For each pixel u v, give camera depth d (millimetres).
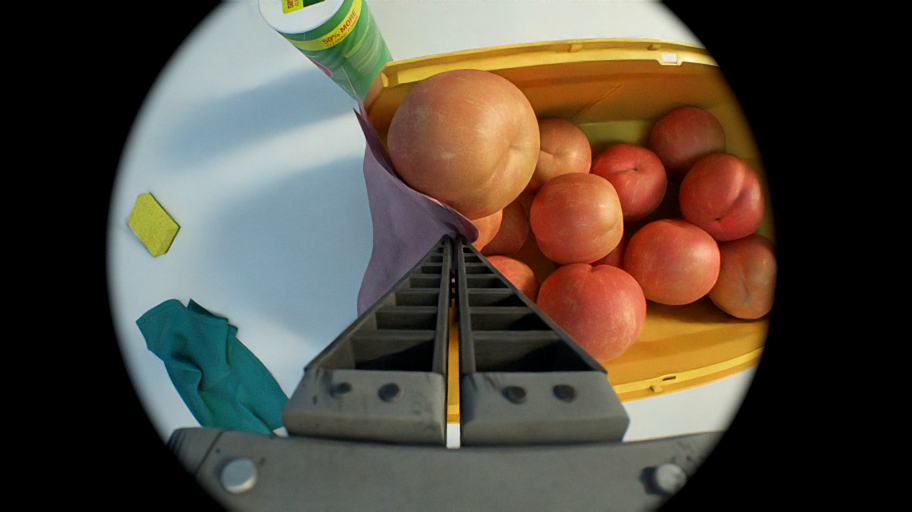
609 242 227
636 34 306
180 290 405
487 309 89
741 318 230
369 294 311
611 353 202
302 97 341
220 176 366
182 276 400
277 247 383
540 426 52
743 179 206
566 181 235
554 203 232
